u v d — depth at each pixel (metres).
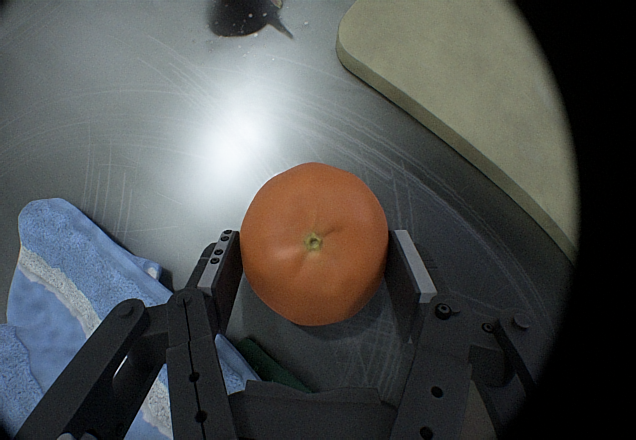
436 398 0.051
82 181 0.180
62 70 0.196
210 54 0.174
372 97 0.153
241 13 0.174
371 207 0.102
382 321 0.139
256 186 0.159
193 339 0.076
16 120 0.199
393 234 0.109
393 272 0.107
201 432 0.051
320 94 0.158
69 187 0.181
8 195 0.192
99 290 0.152
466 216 0.137
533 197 0.119
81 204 0.178
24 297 0.163
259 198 0.112
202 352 0.067
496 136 0.126
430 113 0.134
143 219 0.169
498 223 0.134
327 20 0.163
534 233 0.129
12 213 0.189
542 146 0.121
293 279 0.099
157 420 0.130
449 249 0.137
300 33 0.165
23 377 0.124
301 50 0.163
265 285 0.105
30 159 0.191
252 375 0.137
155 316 0.091
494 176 0.131
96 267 0.150
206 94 0.171
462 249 0.136
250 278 0.112
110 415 0.071
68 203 0.165
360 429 0.053
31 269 0.164
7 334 0.135
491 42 0.131
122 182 0.174
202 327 0.080
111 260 0.147
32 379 0.126
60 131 0.189
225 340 0.145
